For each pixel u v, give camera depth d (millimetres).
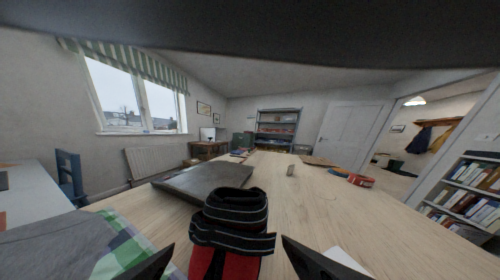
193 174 283
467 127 901
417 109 2528
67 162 867
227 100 2877
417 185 1121
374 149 1830
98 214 180
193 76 1768
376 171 2441
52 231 147
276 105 2409
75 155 625
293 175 395
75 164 632
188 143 1975
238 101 2756
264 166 481
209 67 1488
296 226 178
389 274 121
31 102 701
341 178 390
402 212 226
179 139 1783
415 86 1348
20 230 144
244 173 308
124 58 1017
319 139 2084
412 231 180
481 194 689
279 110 2096
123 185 1227
